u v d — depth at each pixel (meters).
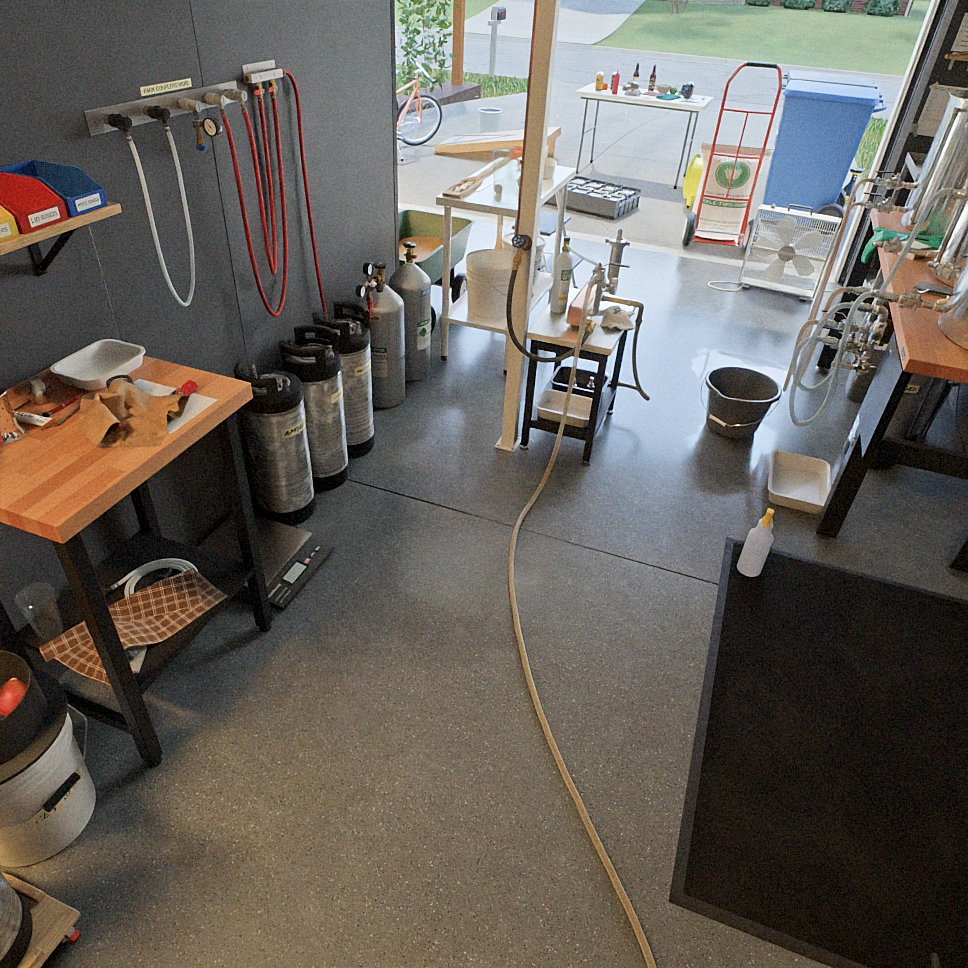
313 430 2.756
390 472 3.062
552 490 3.019
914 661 2.364
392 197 3.355
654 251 5.500
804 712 2.181
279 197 2.555
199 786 1.905
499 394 3.638
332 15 2.575
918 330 2.341
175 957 1.587
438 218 4.375
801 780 1.999
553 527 2.827
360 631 2.356
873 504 3.054
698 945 1.660
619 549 2.743
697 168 6.290
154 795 1.879
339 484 2.956
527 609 2.471
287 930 1.641
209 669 2.205
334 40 2.624
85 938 1.608
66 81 1.686
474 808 1.895
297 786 1.919
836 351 3.914
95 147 1.803
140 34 1.843
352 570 2.580
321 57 2.577
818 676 2.293
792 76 6.228
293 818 1.849
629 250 5.488
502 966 1.605
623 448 3.301
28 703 1.547
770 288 4.917
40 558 1.969
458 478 3.053
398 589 2.516
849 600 2.575
